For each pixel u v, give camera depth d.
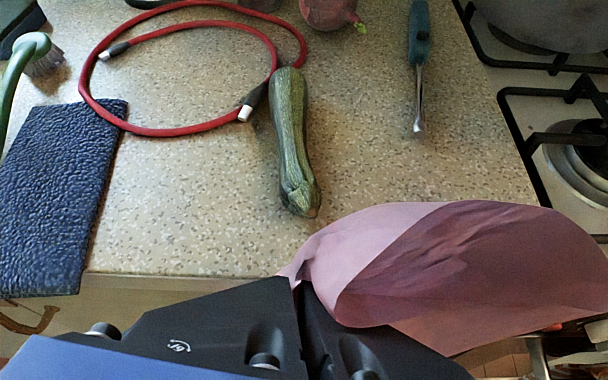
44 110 0.350
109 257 0.275
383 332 0.086
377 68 0.407
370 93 0.383
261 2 0.456
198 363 0.056
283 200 0.282
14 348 0.784
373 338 0.081
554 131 0.409
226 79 0.394
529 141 0.361
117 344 0.055
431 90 0.387
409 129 0.354
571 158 0.378
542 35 0.425
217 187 0.312
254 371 0.057
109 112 0.343
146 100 0.374
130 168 0.323
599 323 0.338
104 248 0.279
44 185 0.300
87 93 0.351
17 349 0.793
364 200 0.306
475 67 0.412
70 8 0.483
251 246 0.281
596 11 0.383
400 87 0.389
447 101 0.378
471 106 0.374
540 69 0.466
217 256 0.276
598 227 0.341
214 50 0.424
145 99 0.375
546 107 0.438
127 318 0.500
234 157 0.331
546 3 0.398
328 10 0.402
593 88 0.397
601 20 0.392
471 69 0.410
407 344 0.082
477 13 0.560
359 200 0.306
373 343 0.078
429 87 0.390
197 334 0.065
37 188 0.298
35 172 0.307
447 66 0.412
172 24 0.456
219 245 0.282
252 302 0.088
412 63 0.403
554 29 0.413
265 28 0.451
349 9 0.397
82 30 0.450
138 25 0.455
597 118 0.394
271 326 0.077
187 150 0.336
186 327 0.067
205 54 0.419
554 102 0.443
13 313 0.511
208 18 0.464
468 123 0.360
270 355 0.062
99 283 0.286
